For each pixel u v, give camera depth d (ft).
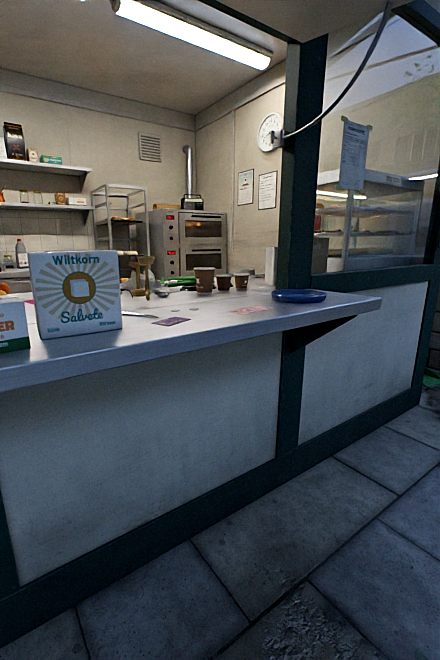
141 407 3.241
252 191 10.153
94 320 2.146
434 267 6.213
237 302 3.256
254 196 10.140
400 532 4.007
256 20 3.140
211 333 2.238
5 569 2.764
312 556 3.714
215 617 3.115
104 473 3.158
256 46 7.852
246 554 3.750
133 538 3.474
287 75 3.553
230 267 11.643
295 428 4.726
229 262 11.647
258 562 3.652
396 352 6.136
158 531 3.654
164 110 11.350
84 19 6.895
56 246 10.310
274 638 2.942
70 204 9.902
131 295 3.589
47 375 1.688
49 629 3.033
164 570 3.576
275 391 4.356
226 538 3.961
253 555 3.737
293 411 4.611
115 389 3.042
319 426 5.152
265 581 3.444
